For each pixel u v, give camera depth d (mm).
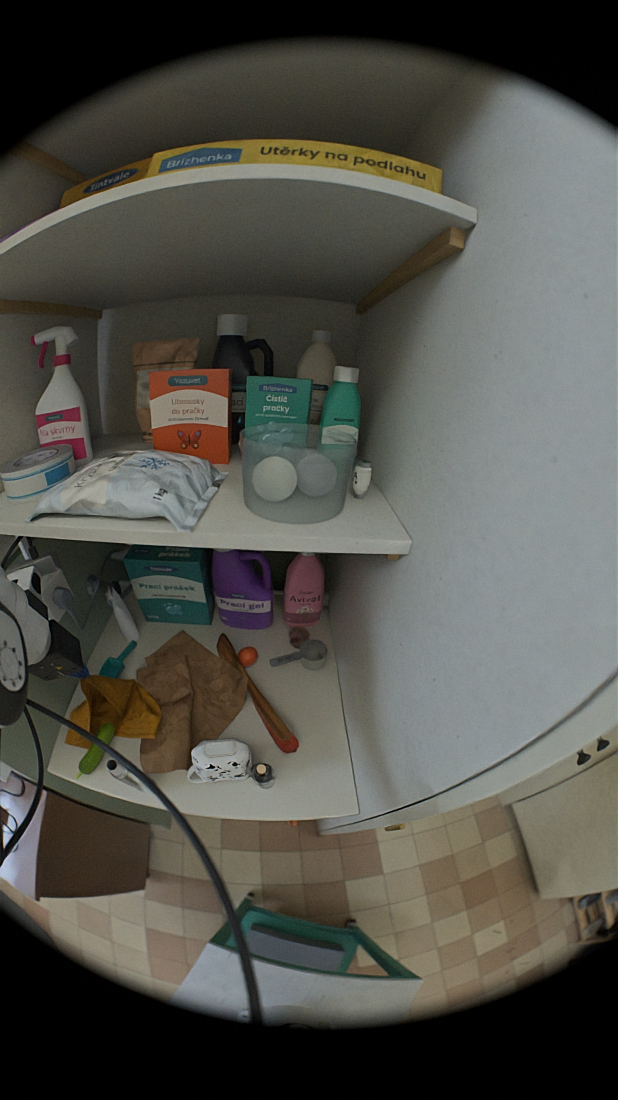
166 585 623
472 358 187
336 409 397
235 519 297
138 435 581
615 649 79
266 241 231
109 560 674
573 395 103
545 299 103
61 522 248
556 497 122
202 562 636
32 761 248
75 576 518
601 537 94
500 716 142
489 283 147
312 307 516
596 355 83
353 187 120
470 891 491
